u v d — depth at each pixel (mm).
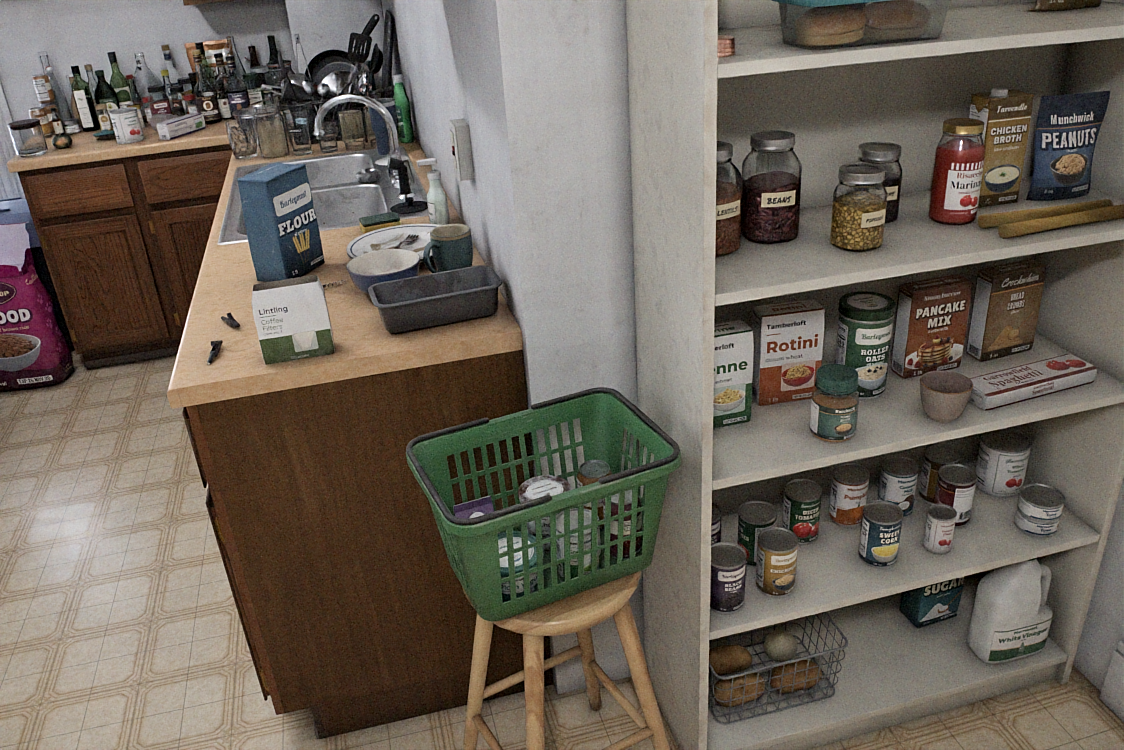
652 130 1465
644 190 1556
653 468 1449
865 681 1986
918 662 2023
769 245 1554
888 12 1305
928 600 2076
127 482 3060
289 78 3383
